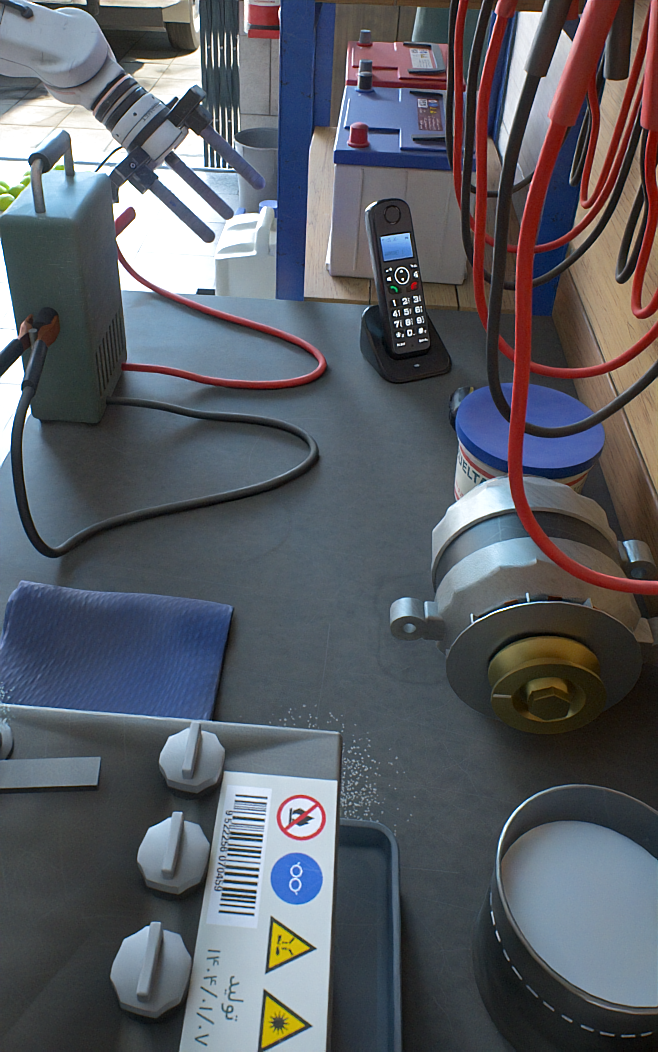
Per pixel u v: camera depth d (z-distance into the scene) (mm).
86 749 364
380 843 495
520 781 544
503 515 571
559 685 515
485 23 586
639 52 702
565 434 558
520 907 430
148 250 3083
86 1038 281
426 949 464
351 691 595
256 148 3185
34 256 727
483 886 491
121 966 287
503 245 470
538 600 525
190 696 570
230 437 822
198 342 959
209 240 1030
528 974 395
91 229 752
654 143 581
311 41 917
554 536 549
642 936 421
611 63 403
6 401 2316
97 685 587
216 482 768
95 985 293
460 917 478
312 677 603
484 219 575
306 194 1012
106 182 790
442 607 558
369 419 851
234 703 584
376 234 897
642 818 447
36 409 817
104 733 370
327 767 360
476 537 568
